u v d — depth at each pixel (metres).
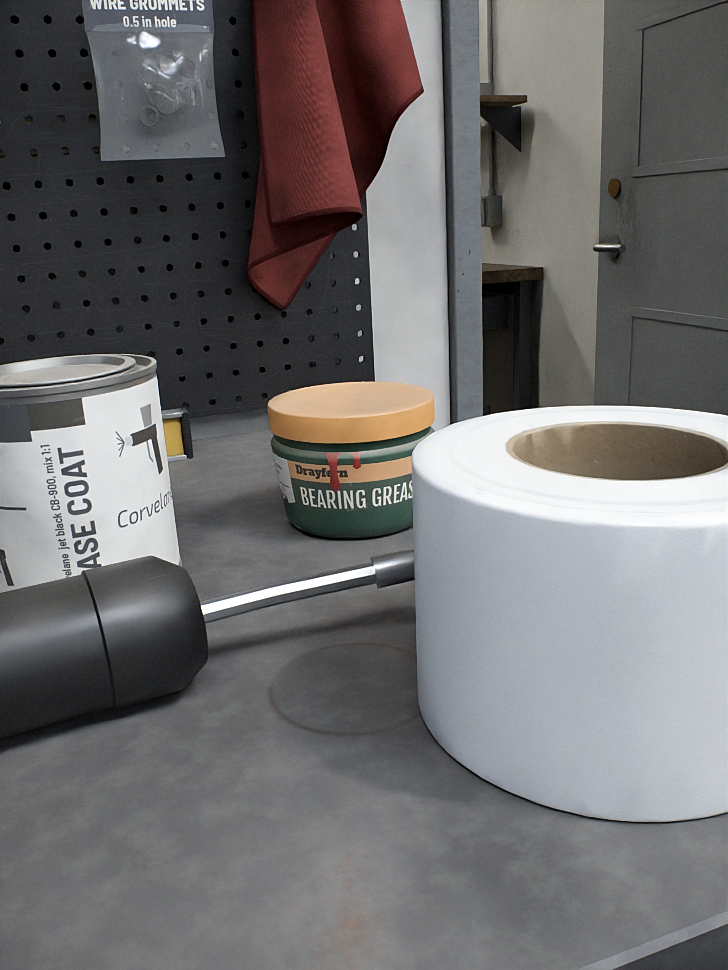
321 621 0.412
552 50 2.395
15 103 0.657
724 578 0.236
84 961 0.223
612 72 1.918
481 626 0.269
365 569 0.376
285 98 0.647
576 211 2.411
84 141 0.682
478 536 0.261
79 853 0.264
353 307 0.799
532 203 2.631
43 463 0.399
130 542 0.429
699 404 1.816
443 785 0.288
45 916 0.239
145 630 0.322
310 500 0.506
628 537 0.234
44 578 0.417
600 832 0.261
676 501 0.244
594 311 2.403
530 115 2.561
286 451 0.505
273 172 0.666
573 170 2.393
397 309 0.840
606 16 1.905
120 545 0.425
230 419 0.814
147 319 0.739
